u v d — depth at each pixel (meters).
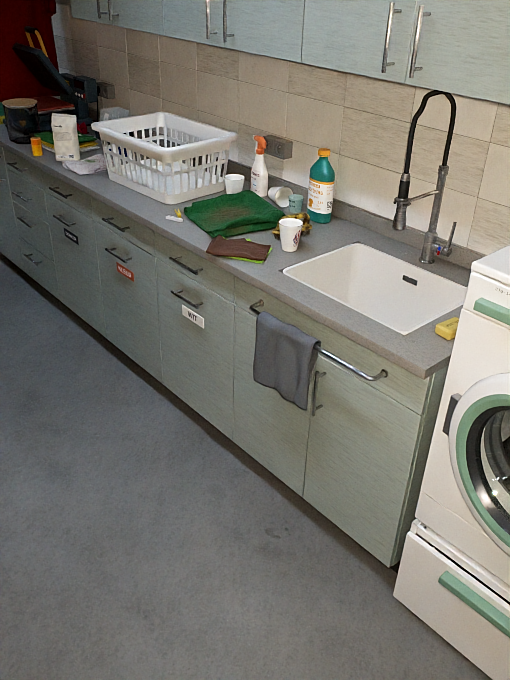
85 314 3.307
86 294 3.210
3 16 3.418
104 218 2.698
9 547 2.221
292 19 1.946
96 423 2.801
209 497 2.446
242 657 1.902
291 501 2.440
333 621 2.012
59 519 2.334
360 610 2.048
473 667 1.895
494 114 1.910
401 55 1.703
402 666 1.892
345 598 2.084
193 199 2.652
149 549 2.230
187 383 2.701
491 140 1.944
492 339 1.483
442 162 2.015
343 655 1.916
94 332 3.446
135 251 2.665
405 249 2.272
